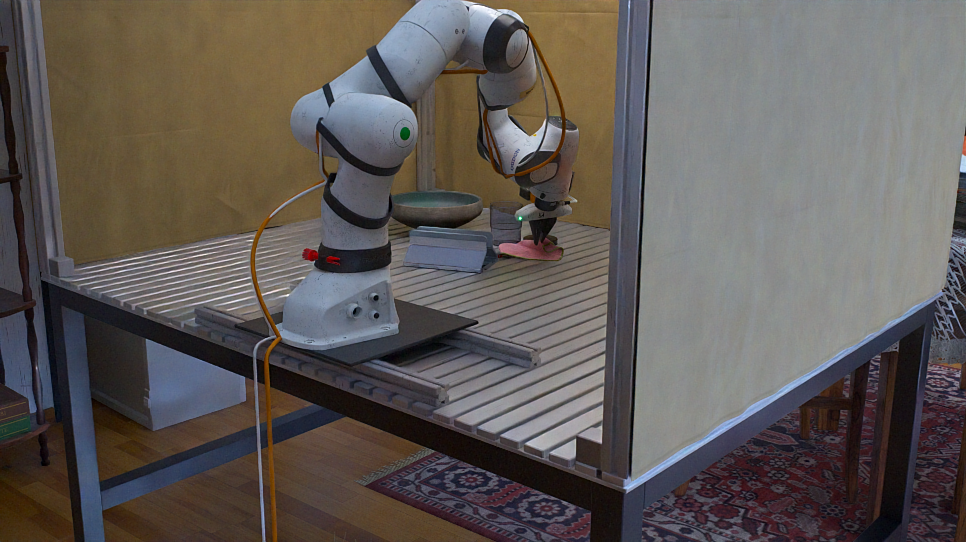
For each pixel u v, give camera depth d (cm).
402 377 149.6
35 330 317.5
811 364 161.3
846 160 158.1
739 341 140.3
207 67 242.5
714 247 129.6
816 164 150.0
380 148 155.4
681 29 114.5
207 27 240.7
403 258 232.8
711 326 132.6
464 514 268.5
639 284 118.3
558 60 265.9
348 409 159.0
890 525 219.6
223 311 181.1
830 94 149.7
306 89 265.9
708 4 118.9
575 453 131.3
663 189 117.4
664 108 114.6
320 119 160.9
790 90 139.3
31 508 271.5
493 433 137.6
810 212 151.3
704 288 129.7
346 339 161.6
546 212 227.5
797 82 140.1
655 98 112.9
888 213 176.4
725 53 123.5
